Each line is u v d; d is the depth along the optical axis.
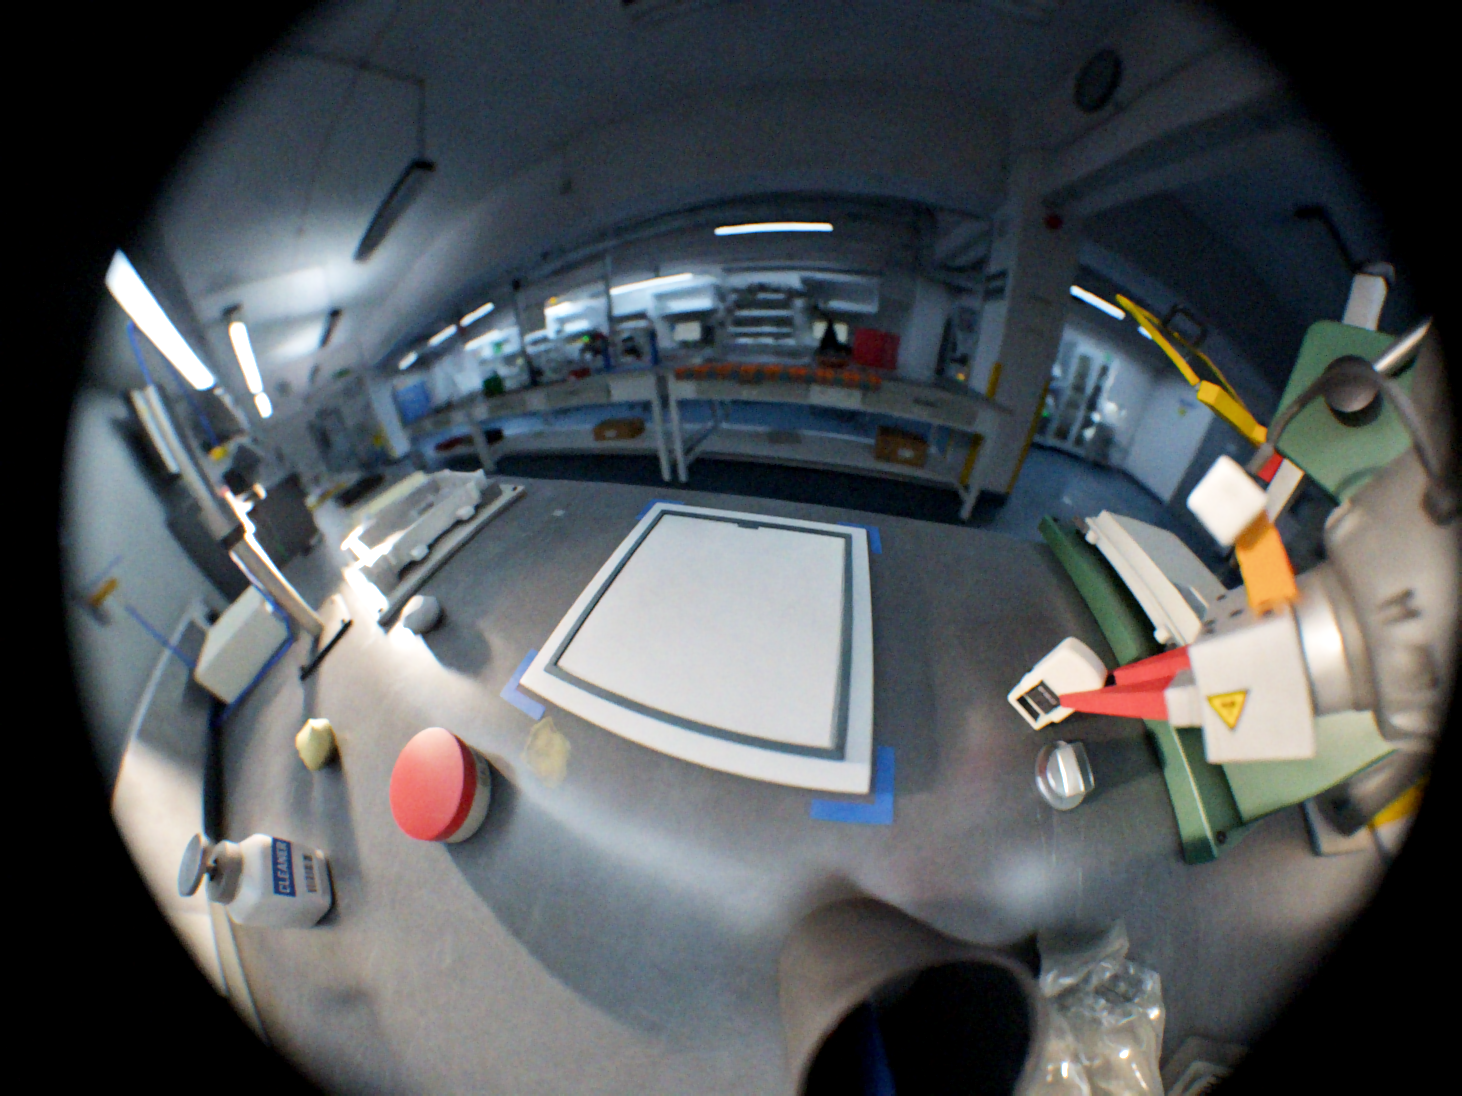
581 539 0.335
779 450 2.235
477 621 0.226
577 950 0.055
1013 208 0.861
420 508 0.343
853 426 3.415
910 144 0.828
